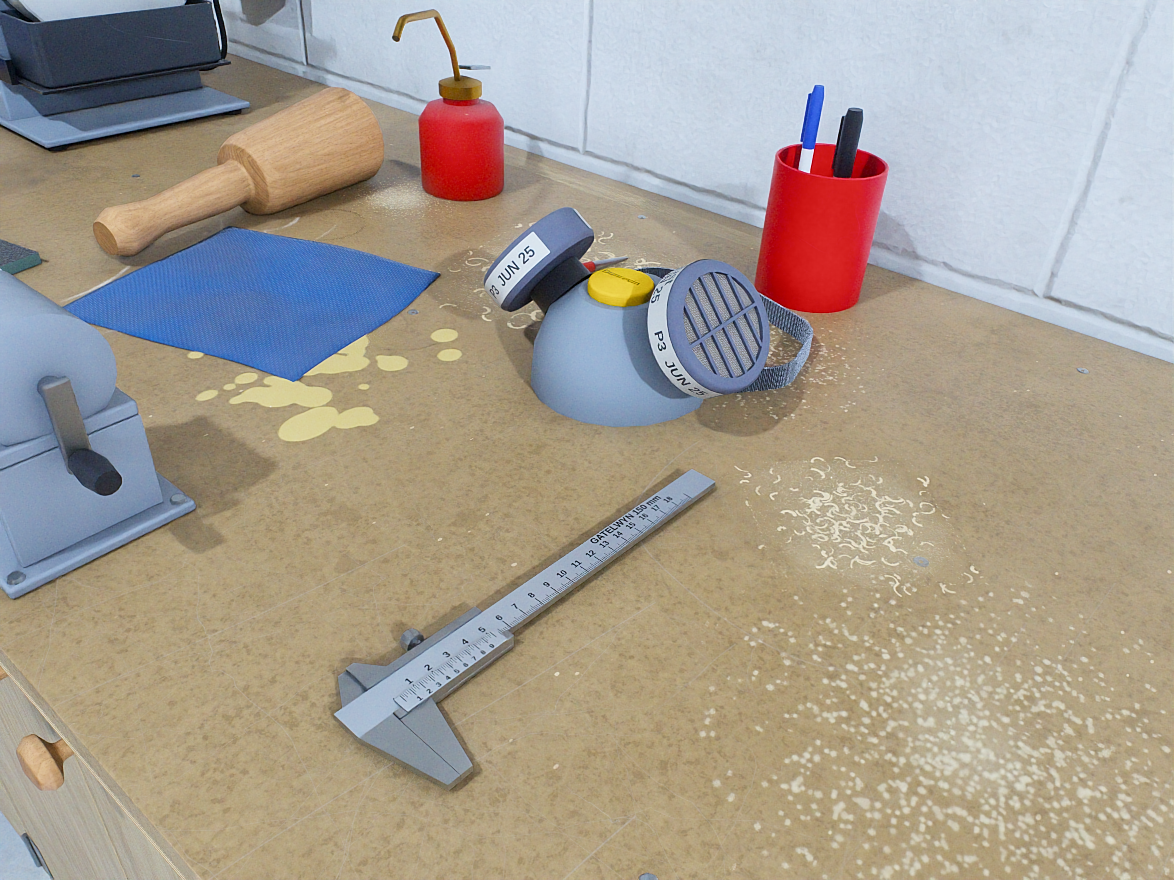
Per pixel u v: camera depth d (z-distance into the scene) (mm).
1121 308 662
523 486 500
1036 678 406
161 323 625
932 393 601
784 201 659
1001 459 543
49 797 768
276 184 760
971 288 727
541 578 432
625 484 506
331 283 687
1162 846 342
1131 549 481
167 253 719
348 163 812
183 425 531
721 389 510
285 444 521
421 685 376
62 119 938
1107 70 608
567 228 562
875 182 641
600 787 350
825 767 363
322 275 697
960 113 678
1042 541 483
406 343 621
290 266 707
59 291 658
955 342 661
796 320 649
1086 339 675
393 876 318
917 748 372
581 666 399
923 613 435
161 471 495
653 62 829
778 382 594
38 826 933
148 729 362
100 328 618
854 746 371
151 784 342
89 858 763
